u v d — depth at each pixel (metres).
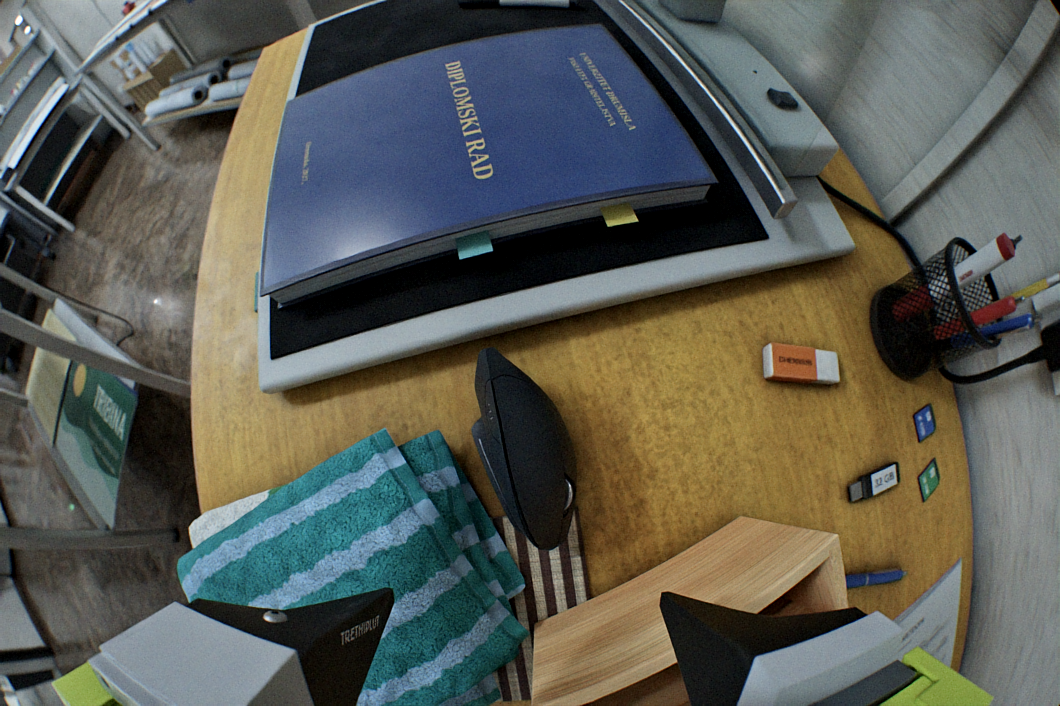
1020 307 0.124
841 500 0.201
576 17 0.315
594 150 0.227
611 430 0.228
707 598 0.135
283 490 0.185
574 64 0.254
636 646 0.126
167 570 0.888
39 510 0.952
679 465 0.219
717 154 0.252
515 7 0.328
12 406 1.167
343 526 0.168
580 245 0.236
